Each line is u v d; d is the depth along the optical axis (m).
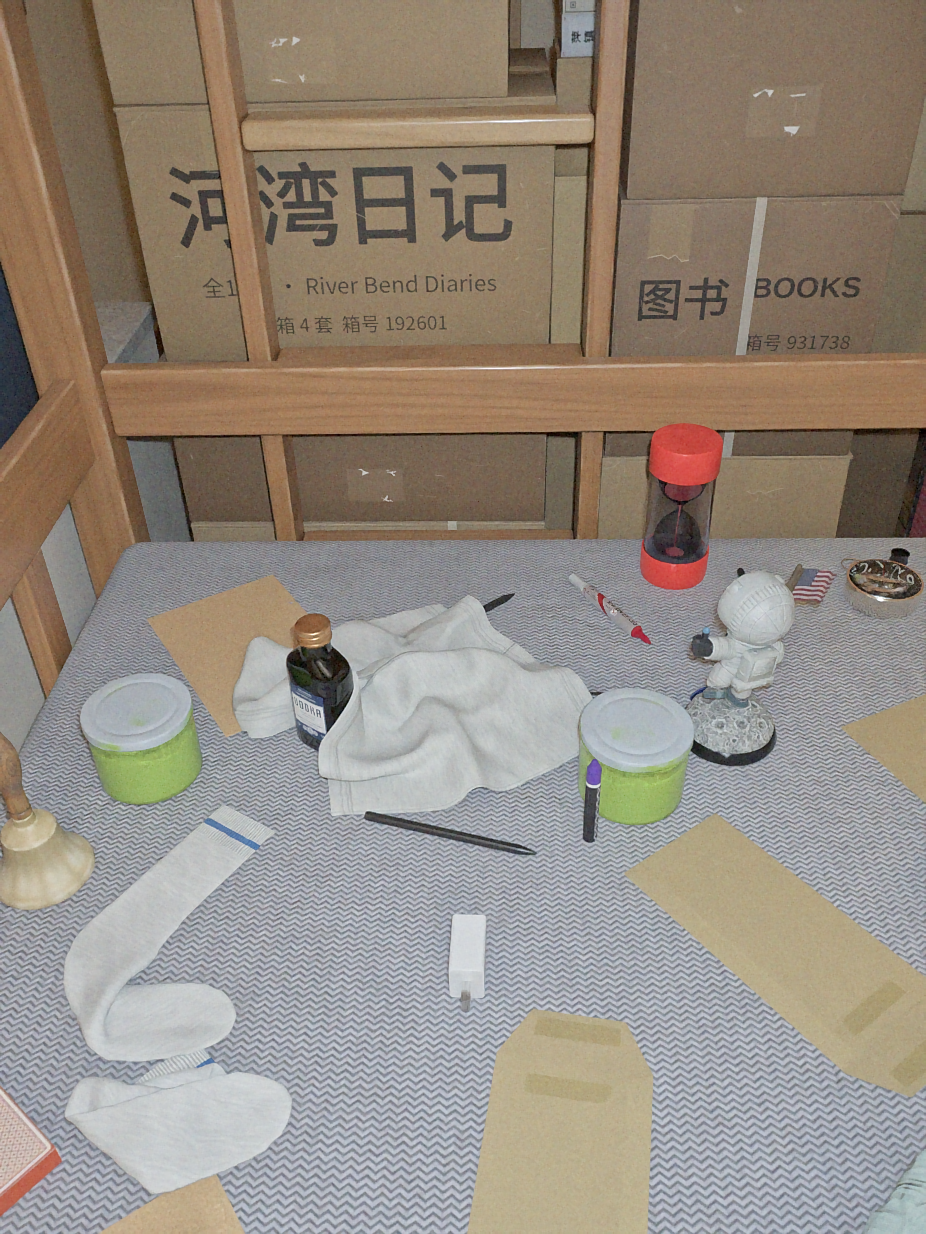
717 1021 0.774
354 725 0.977
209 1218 0.673
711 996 0.791
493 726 1.010
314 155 1.210
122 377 1.235
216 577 1.246
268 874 0.895
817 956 0.814
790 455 1.412
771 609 0.900
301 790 0.970
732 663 0.944
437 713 0.995
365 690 1.031
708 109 1.166
